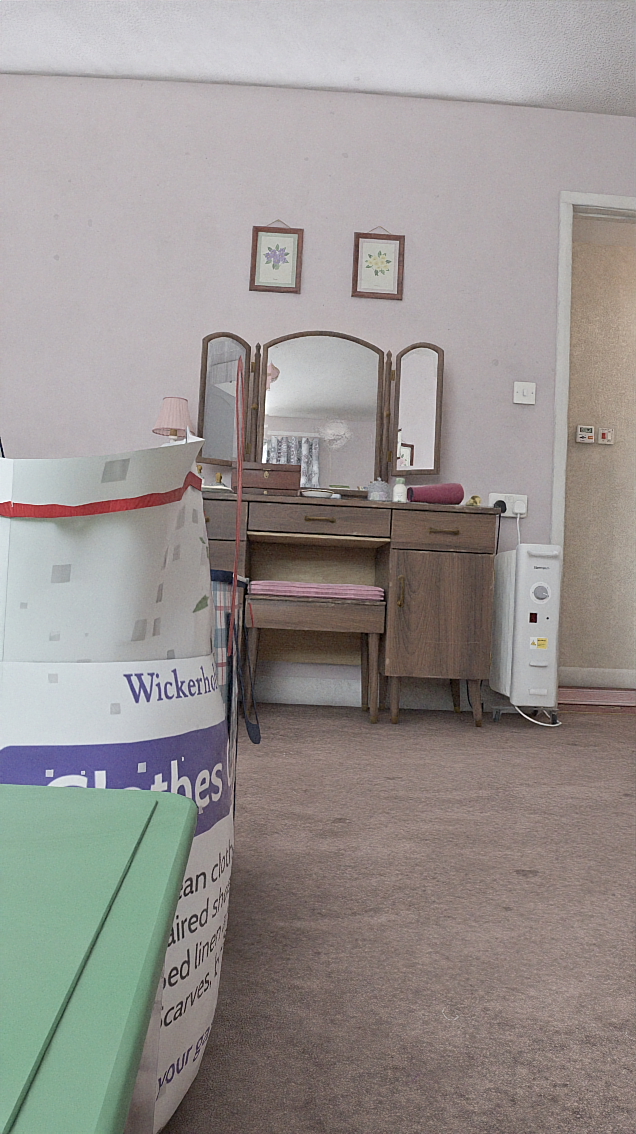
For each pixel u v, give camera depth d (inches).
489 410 126.83
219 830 23.72
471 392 126.82
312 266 126.56
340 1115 24.80
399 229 127.27
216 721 23.86
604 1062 28.31
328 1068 27.41
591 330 176.29
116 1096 6.77
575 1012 31.98
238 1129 23.87
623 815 64.19
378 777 74.69
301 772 75.28
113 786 19.95
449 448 126.40
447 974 35.07
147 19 112.28
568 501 174.82
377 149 127.59
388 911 42.17
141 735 20.61
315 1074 27.01
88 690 19.85
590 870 50.14
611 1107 25.60
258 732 41.31
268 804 63.06
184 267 125.80
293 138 127.14
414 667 107.00
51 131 125.75
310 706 121.53
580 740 100.87
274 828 56.56
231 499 106.44
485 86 124.14
